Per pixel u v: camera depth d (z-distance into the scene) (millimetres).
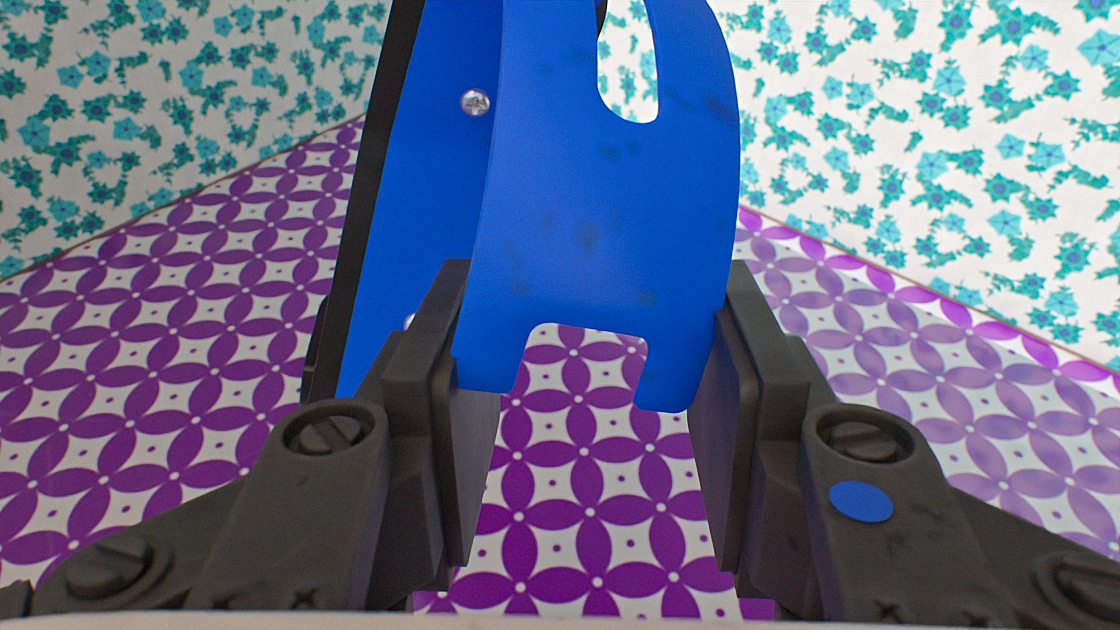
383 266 188
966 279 654
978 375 607
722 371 88
